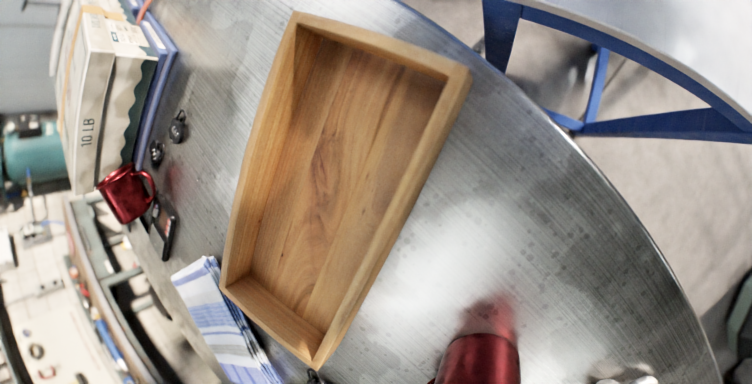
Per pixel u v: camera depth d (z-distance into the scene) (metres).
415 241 0.247
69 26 0.304
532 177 0.201
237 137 0.311
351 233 0.258
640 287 0.171
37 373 0.616
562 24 0.194
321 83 0.246
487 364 0.188
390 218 0.195
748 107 0.096
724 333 0.573
